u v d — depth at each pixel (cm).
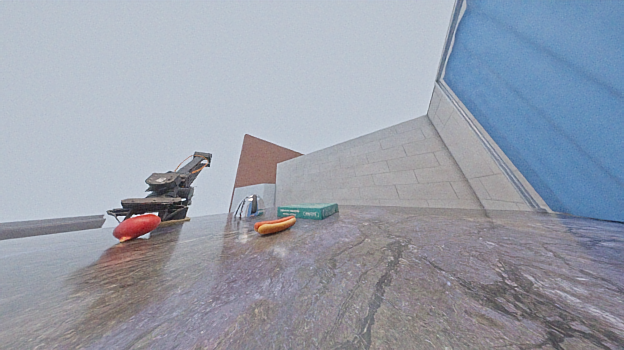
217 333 8.1
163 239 27.5
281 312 9.4
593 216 32.2
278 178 272.7
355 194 148.0
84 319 9.4
